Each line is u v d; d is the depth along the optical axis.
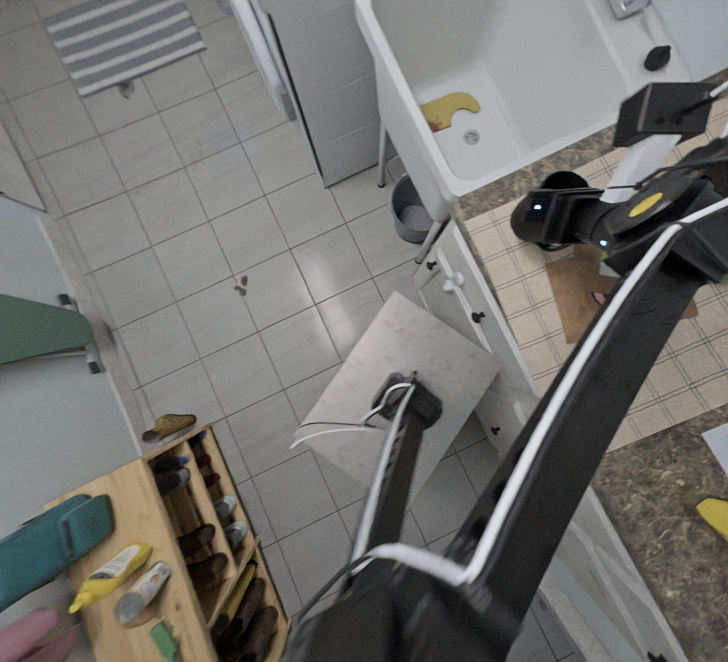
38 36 1.624
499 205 0.613
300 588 1.430
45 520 0.887
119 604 0.895
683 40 0.677
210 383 1.499
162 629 0.960
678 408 0.581
